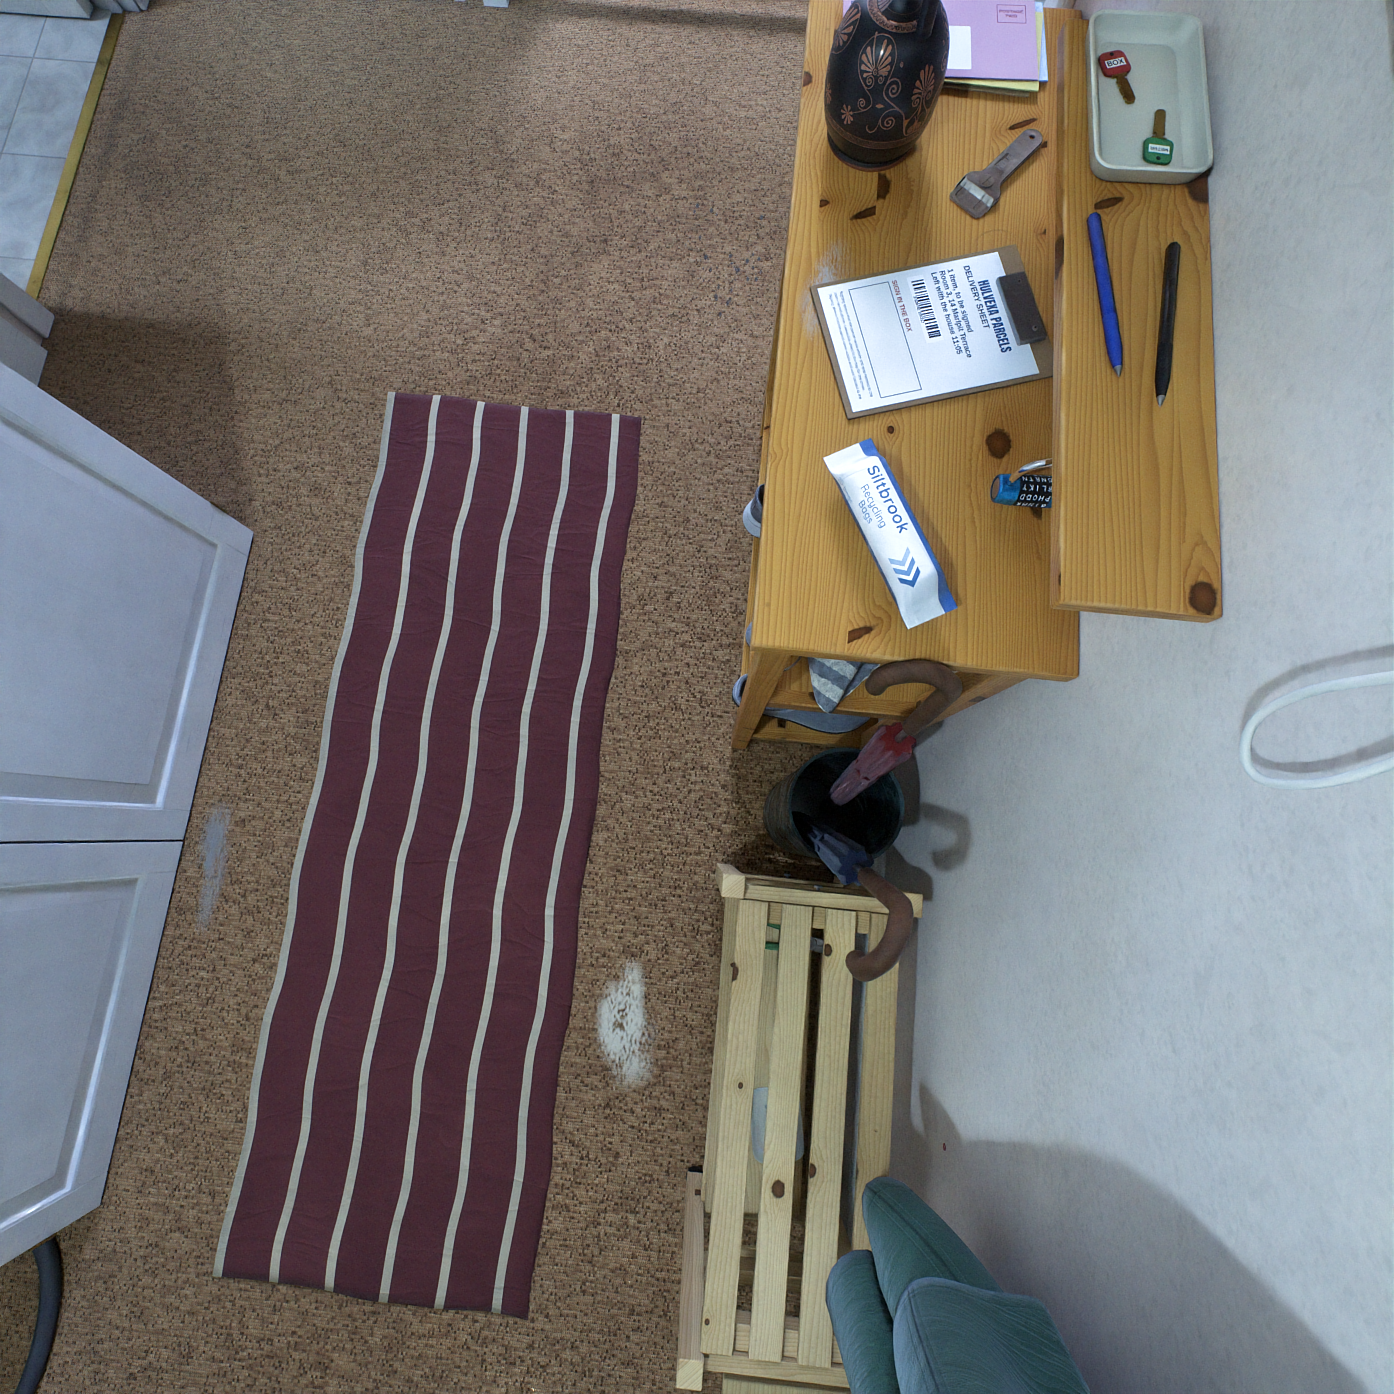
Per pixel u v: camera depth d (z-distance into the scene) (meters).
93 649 1.217
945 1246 0.635
